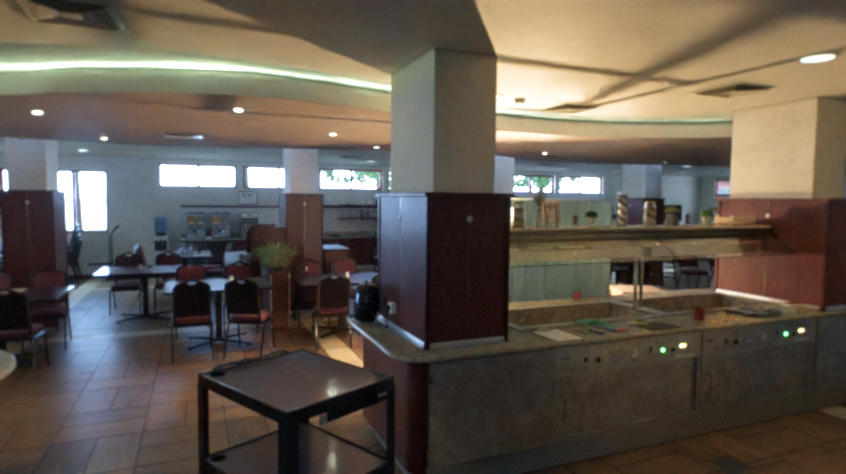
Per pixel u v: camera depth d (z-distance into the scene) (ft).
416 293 11.556
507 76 13.505
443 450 10.898
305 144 24.154
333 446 8.399
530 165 46.683
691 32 9.890
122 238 41.077
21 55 11.921
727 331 13.970
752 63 12.038
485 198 11.435
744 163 17.836
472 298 11.469
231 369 8.129
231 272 25.276
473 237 11.384
